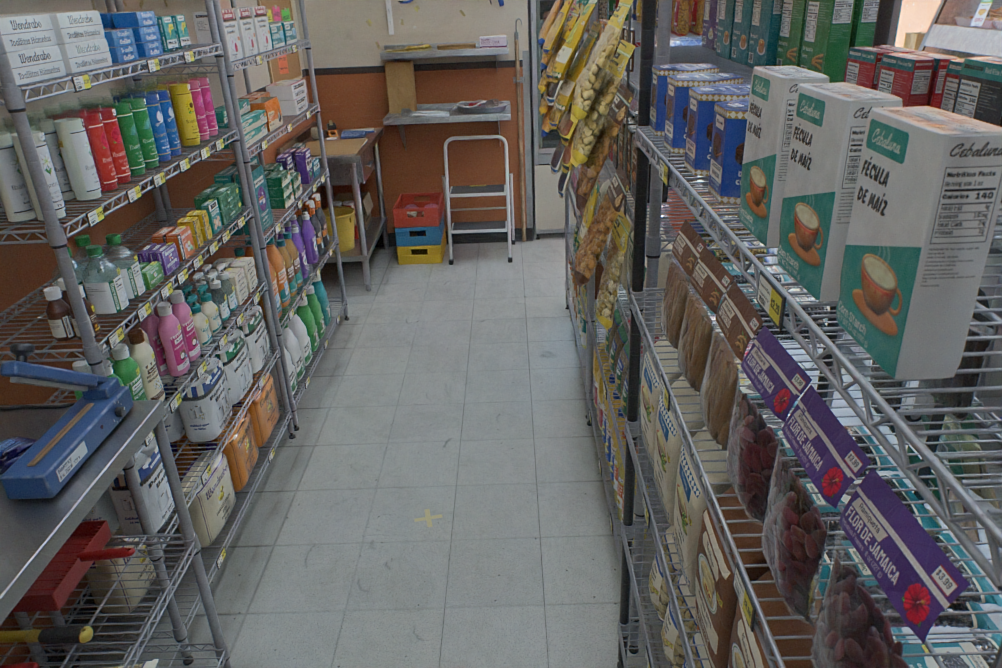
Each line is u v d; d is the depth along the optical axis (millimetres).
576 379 3532
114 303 1815
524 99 5000
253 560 2496
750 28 1857
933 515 897
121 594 2072
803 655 821
